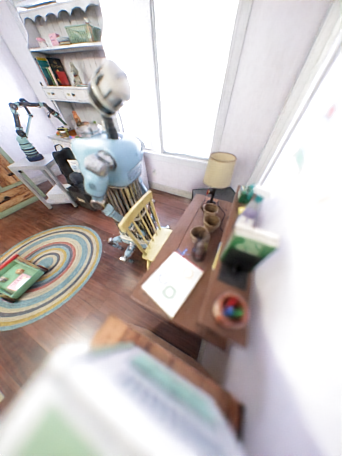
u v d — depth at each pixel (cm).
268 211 65.8
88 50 140.8
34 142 244.3
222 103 133.7
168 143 188.6
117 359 25.0
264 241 39.4
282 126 120.7
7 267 136.4
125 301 125.8
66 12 128.8
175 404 21.6
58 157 162.1
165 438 13.6
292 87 108.2
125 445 13.2
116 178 82.3
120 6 120.0
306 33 92.2
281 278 37.0
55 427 13.3
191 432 16.9
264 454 23.9
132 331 48.0
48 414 13.8
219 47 112.7
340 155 31.6
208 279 69.0
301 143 55.5
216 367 60.6
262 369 31.9
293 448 19.9
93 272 144.6
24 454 12.3
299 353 24.2
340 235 24.5
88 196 192.2
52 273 143.1
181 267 72.5
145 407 16.4
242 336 39.1
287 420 22.1
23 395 87.5
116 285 135.7
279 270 39.3
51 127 258.5
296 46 97.1
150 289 64.5
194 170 199.2
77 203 226.7
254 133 140.6
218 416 27.1
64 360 16.7
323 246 27.2
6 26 171.5
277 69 107.3
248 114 132.6
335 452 15.6
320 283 25.0
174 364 42.5
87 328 111.7
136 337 46.9
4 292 117.7
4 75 194.5
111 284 136.3
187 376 40.8
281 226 47.5
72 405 14.4
